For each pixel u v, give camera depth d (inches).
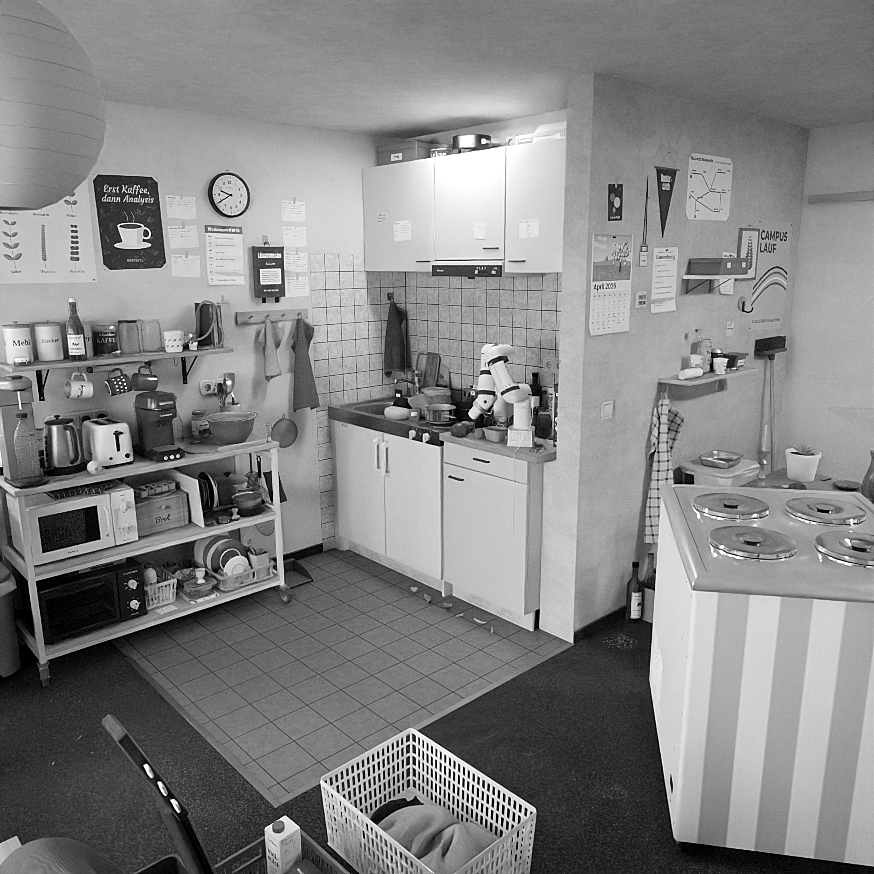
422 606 153.65
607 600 144.11
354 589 161.84
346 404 178.75
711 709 82.66
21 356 126.97
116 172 137.17
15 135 50.48
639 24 92.90
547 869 87.15
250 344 160.88
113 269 139.54
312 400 168.35
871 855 82.95
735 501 101.77
